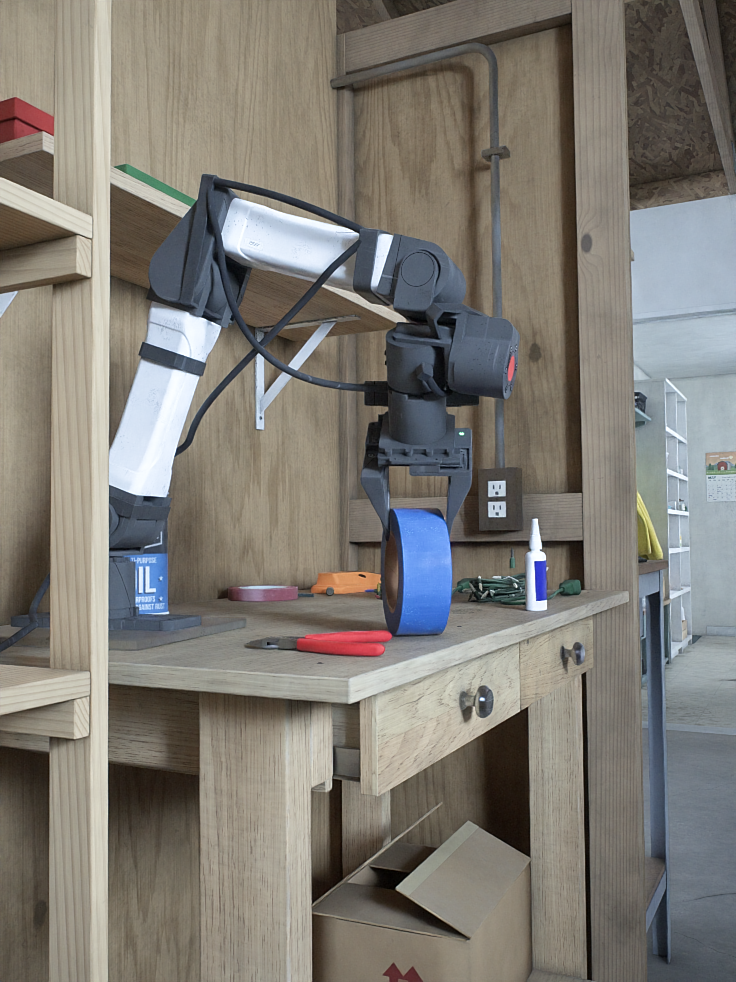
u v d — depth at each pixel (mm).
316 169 1856
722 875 2525
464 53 1794
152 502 974
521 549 1770
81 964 696
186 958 1407
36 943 1142
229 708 747
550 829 1579
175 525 1416
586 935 1686
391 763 800
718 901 2347
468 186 1848
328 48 1918
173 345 922
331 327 1574
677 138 4250
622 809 1626
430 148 1889
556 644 1306
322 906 1393
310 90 1843
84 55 730
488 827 1779
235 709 745
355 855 1746
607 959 1628
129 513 922
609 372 1666
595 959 1637
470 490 1822
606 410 1666
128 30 1350
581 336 1691
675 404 7273
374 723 779
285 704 724
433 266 820
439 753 899
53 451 728
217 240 887
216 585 1507
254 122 1652
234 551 1557
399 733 816
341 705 809
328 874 1814
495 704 1057
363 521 1882
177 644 872
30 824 1140
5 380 1126
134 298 1346
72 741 708
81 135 728
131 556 1186
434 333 831
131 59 1354
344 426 1909
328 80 1914
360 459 1936
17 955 1115
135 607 971
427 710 875
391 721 802
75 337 722
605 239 1678
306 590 1723
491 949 1361
